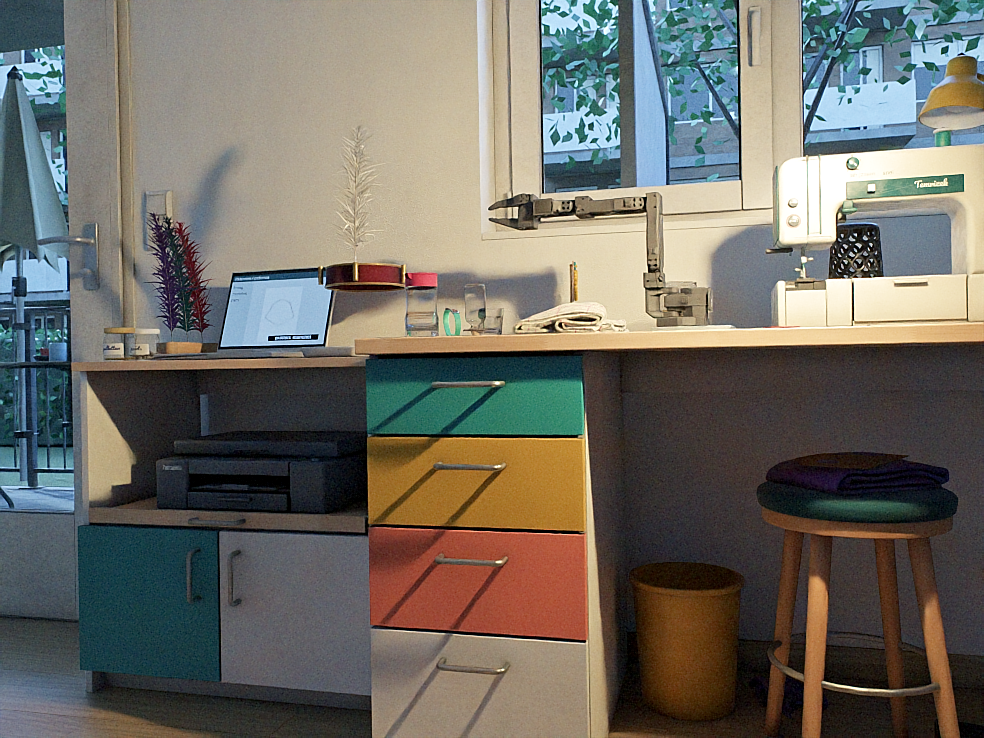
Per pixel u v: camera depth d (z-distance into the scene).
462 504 1.407
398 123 2.100
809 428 1.860
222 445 1.846
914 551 1.355
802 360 1.798
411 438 1.429
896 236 1.812
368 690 1.651
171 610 1.763
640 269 1.951
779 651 1.544
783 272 1.871
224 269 2.228
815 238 1.449
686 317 1.498
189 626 1.752
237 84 2.214
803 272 1.507
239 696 1.790
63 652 2.099
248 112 2.206
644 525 1.954
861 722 1.623
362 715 1.691
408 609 1.433
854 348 1.772
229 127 2.221
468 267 2.057
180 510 1.771
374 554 1.448
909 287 1.379
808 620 1.364
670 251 1.933
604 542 1.575
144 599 1.779
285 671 1.696
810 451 1.860
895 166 1.414
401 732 1.438
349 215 1.798
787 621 1.536
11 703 1.788
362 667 1.654
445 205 2.071
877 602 1.828
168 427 2.103
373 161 2.118
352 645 1.659
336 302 2.147
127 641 1.791
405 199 2.097
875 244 1.593
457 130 2.061
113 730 1.645
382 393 1.442
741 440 1.897
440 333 2.077
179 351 2.033
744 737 1.567
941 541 1.795
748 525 1.895
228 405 2.229
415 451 1.428
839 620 1.848
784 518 1.390
